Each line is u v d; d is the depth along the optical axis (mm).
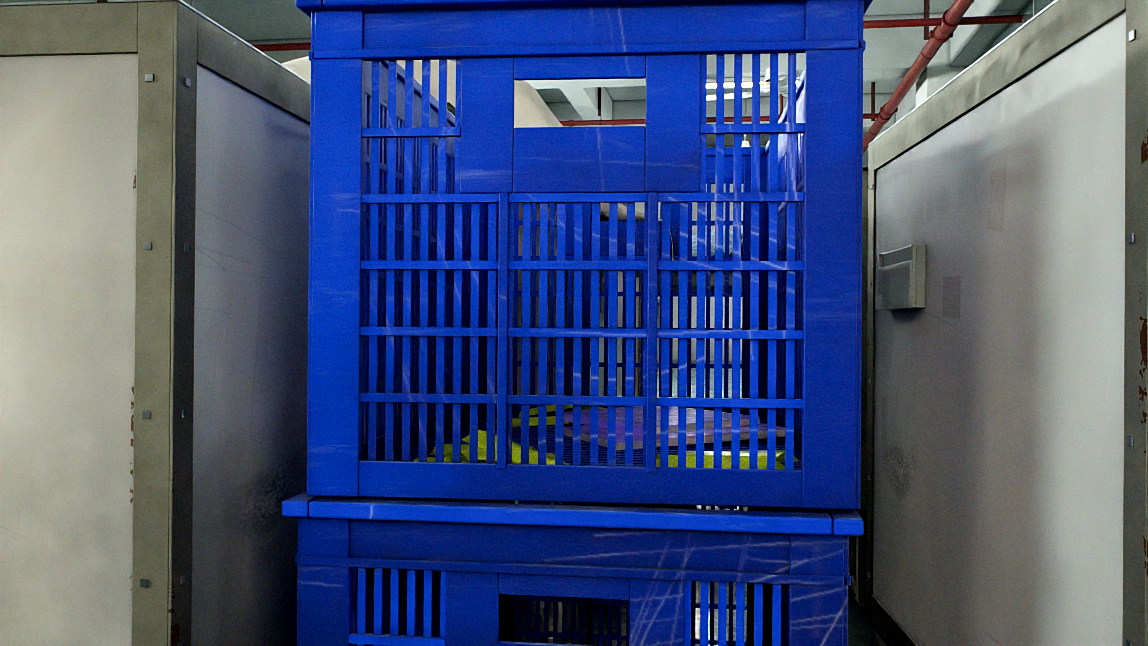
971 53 8725
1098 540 735
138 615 824
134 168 830
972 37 8289
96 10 831
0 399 841
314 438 839
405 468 834
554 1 815
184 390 840
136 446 825
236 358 944
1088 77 757
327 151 840
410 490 833
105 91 833
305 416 1117
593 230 823
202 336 877
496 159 829
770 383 808
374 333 837
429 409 1226
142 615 823
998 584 935
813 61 801
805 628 794
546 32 826
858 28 798
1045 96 837
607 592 817
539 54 822
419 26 837
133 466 825
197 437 869
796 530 785
